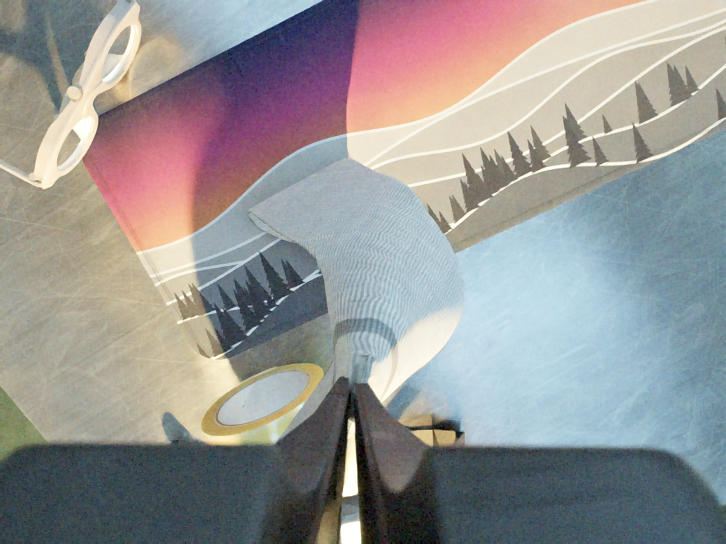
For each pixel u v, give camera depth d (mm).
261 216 330
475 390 445
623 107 393
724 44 385
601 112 394
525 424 454
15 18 372
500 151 399
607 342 438
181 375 437
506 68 385
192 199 402
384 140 395
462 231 412
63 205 403
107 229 408
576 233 416
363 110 390
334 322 173
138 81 383
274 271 417
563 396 448
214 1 372
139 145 392
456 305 244
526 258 420
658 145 400
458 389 445
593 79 388
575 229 415
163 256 412
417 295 200
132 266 415
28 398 438
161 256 412
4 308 420
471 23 378
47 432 446
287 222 297
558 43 382
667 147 401
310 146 395
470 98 390
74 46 377
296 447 86
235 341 429
